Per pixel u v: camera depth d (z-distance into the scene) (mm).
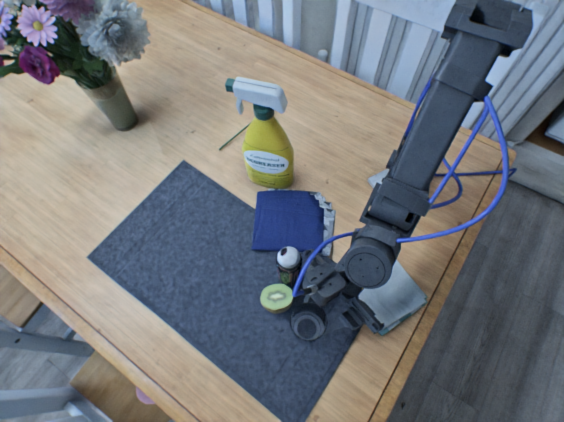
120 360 632
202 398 600
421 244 714
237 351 628
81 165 815
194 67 949
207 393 603
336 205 757
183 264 701
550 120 1495
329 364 615
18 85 932
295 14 922
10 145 845
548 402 1236
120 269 699
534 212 1559
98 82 747
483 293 1407
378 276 455
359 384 604
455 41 396
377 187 500
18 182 798
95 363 900
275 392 598
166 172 802
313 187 778
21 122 876
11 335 928
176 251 713
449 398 1247
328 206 752
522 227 1529
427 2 741
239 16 1062
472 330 1346
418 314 654
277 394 596
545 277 1431
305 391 597
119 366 629
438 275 685
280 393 597
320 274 503
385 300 655
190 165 805
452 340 1332
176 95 906
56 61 641
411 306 647
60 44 617
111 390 872
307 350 626
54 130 863
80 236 737
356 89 903
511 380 1269
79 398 903
